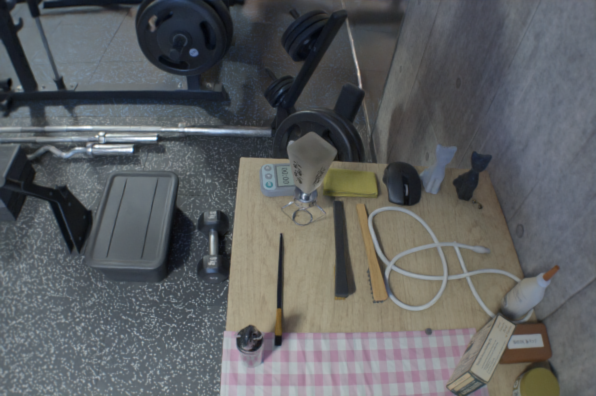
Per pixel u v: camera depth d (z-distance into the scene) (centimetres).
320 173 62.0
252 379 56.5
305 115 105.9
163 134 194.5
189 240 161.0
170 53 157.9
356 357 59.9
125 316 139.3
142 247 138.0
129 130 188.7
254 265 67.8
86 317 137.0
